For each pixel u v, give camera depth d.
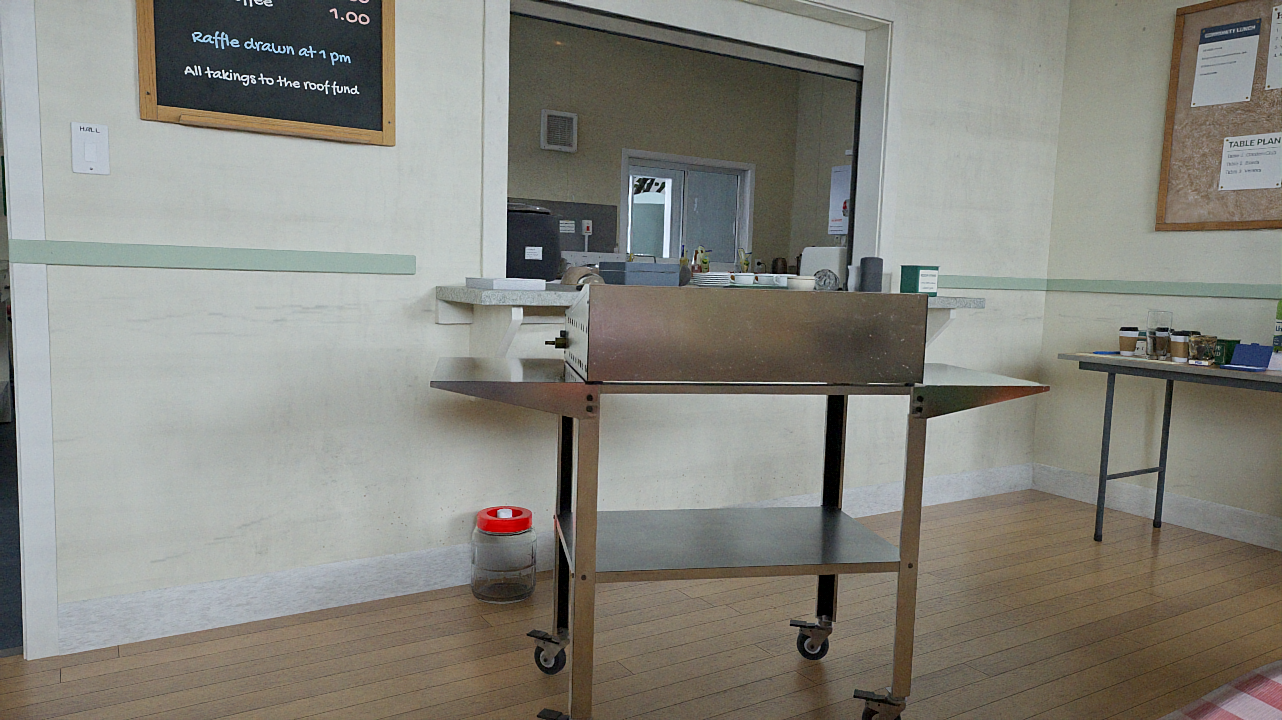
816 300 1.710
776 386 1.713
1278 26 3.299
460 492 2.667
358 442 2.488
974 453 3.962
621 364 1.647
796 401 3.359
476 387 1.596
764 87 8.205
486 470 2.705
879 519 3.563
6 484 3.685
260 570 2.385
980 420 3.961
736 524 2.030
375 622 2.387
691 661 2.209
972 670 2.217
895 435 3.674
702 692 2.049
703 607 2.565
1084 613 2.629
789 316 1.703
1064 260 4.036
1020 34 3.831
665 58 7.604
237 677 2.057
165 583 2.266
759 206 8.318
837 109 7.987
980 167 3.784
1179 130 3.595
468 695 2.000
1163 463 3.562
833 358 1.730
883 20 3.394
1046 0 3.900
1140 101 3.736
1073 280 3.983
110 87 2.097
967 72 3.678
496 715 1.916
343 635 2.299
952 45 3.613
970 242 3.800
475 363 1.885
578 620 1.682
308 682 2.041
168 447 2.237
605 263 3.279
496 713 1.924
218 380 2.282
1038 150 3.981
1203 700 0.485
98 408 2.149
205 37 2.178
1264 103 3.343
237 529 2.343
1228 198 3.451
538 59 6.984
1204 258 3.541
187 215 2.207
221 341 2.276
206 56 2.183
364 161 2.419
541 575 2.787
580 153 7.263
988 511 3.747
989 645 2.372
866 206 3.535
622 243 7.541
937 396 1.779
